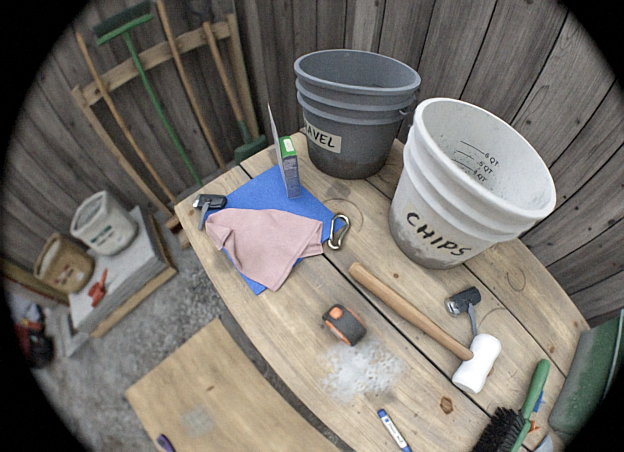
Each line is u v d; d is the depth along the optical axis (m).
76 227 0.701
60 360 0.680
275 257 0.388
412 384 0.293
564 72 0.186
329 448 0.726
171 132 0.928
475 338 0.305
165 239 1.287
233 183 0.499
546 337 0.307
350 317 0.293
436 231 0.298
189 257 1.230
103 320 0.856
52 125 0.451
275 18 0.653
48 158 0.512
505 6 0.189
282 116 1.153
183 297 1.093
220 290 0.370
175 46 0.640
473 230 0.244
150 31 0.569
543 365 0.249
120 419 0.628
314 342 0.332
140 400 0.732
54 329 0.787
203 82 1.000
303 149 0.562
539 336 0.311
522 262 0.406
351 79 0.475
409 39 0.407
